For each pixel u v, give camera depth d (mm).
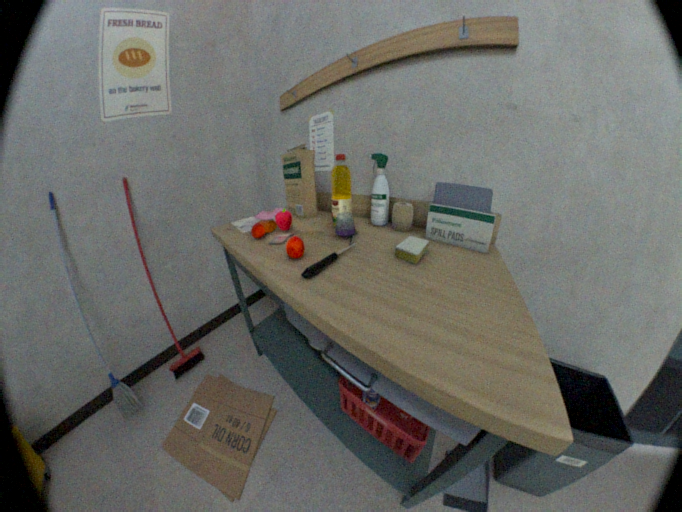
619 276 228
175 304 1003
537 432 95
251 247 525
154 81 588
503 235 510
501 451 510
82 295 398
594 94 180
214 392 849
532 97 324
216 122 1047
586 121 227
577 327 367
